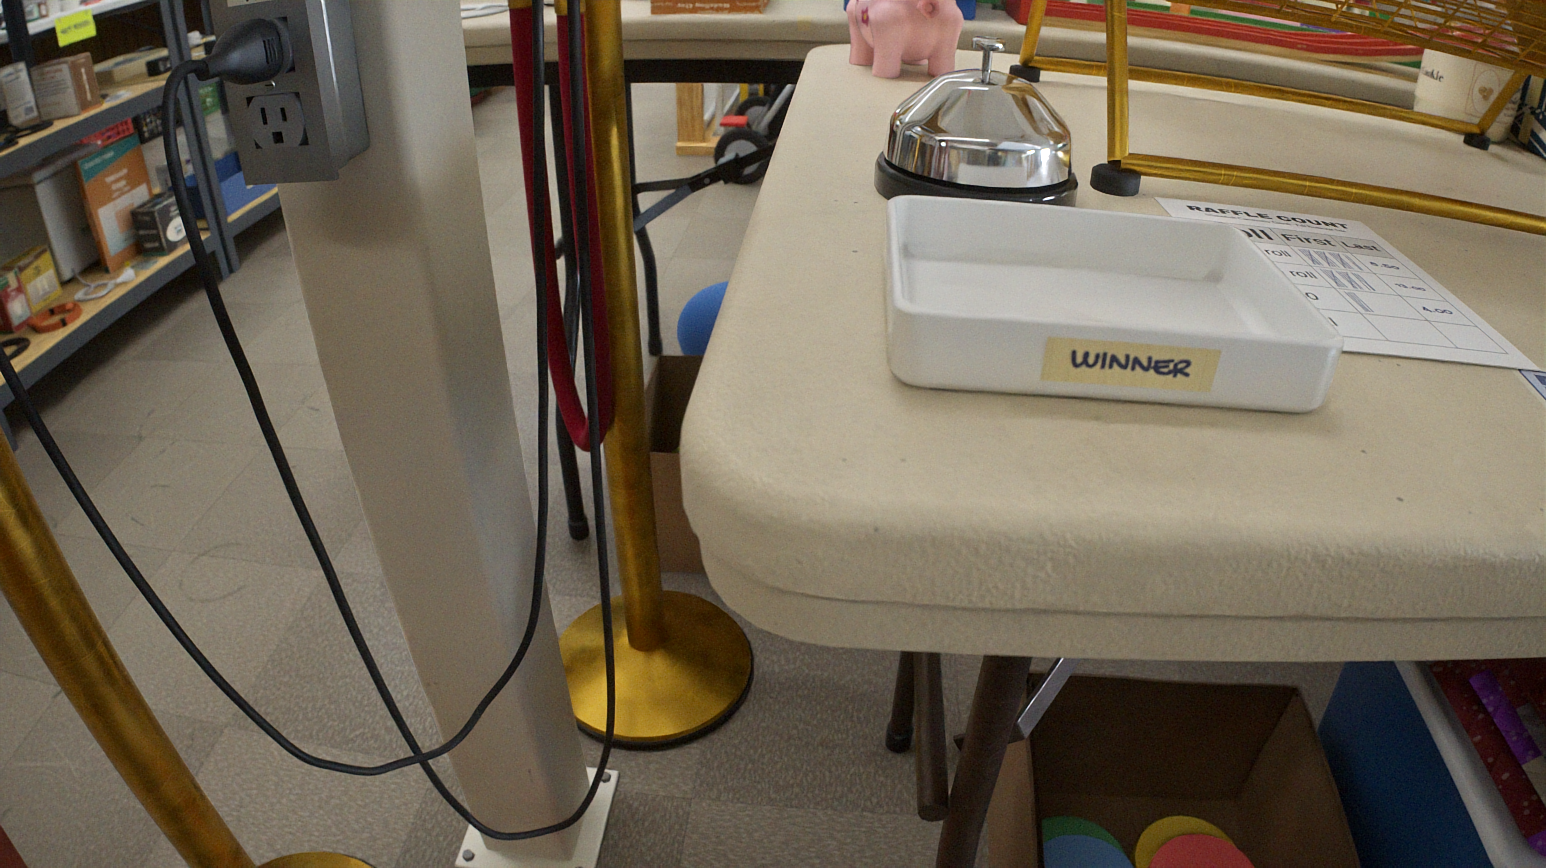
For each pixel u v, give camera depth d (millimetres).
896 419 211
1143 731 869
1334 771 798
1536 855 502
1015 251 286
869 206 338
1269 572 180
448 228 533
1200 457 199
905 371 219
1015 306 258
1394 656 196
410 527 628
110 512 1345
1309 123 535
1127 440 204
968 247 288
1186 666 1107
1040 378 215
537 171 422
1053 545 181
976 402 218
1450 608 181
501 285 2099
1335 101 550
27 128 1533
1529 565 173
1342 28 376
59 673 476
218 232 2157
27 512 433
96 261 1989
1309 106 591
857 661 1127
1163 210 350
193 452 1501
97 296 1779
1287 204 370
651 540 979
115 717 511
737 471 194
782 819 932
